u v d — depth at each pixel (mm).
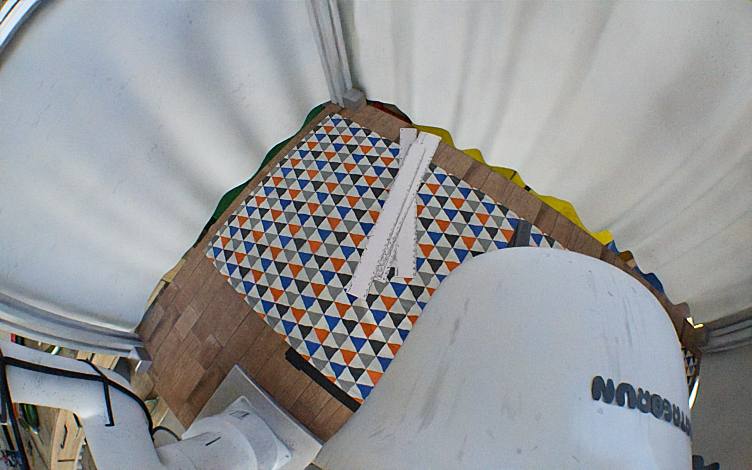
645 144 263
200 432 274
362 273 447
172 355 406
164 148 356
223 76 374
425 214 489
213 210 521
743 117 99
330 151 559
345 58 510
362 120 590
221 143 440
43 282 196
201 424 280
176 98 319
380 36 450
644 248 388
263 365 401
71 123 181
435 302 53
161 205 390
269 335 422
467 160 531
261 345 415
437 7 325
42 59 95
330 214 501
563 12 218
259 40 374
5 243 116
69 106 168
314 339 416
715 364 237
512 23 282
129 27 188
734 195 160
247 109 461
